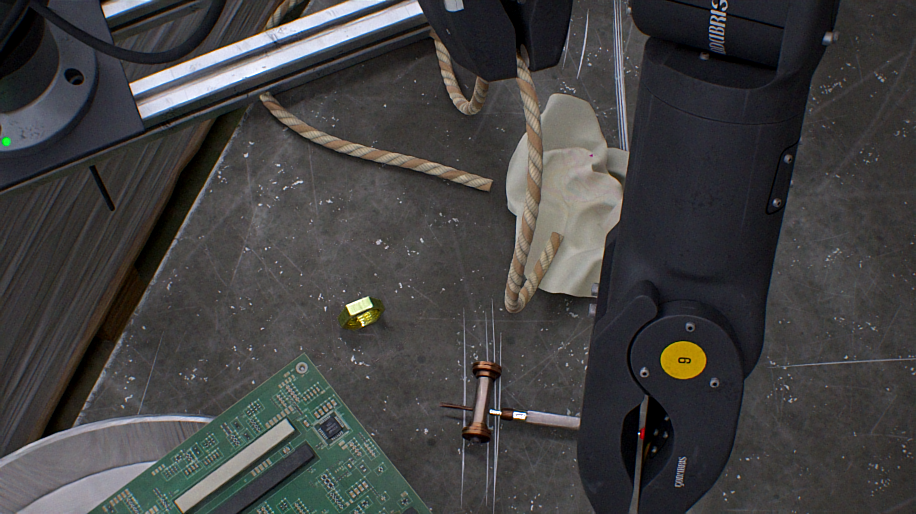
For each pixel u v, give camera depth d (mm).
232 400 832
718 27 502
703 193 532
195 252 871
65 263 1534
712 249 544
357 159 896
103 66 884
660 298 562
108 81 879
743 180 529
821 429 822
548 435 823
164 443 788
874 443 818
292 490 726
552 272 858
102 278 1640
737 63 527
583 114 876
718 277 552
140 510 722
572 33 933
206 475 729
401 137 902
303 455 729
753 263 554
